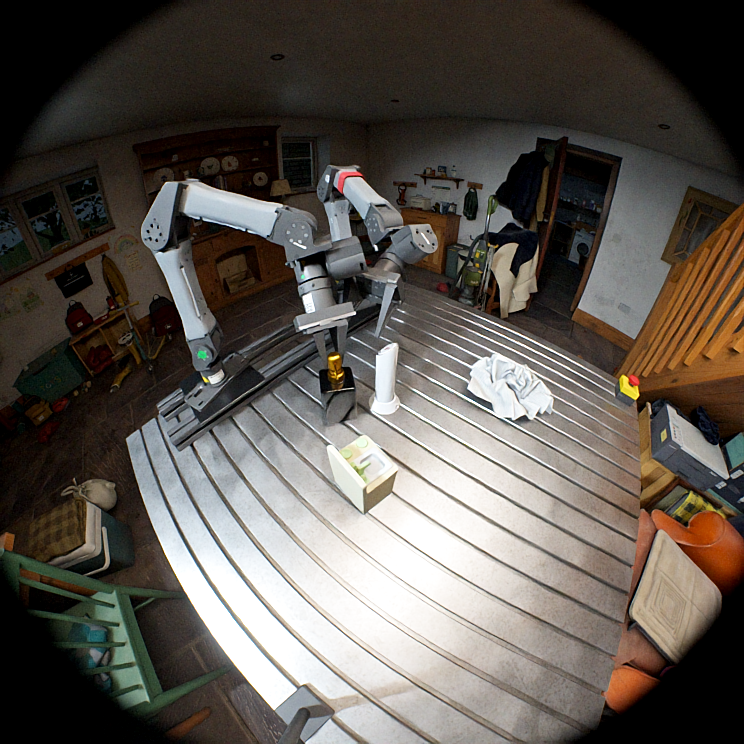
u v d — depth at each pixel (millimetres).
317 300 418
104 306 1787
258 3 364
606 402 576
